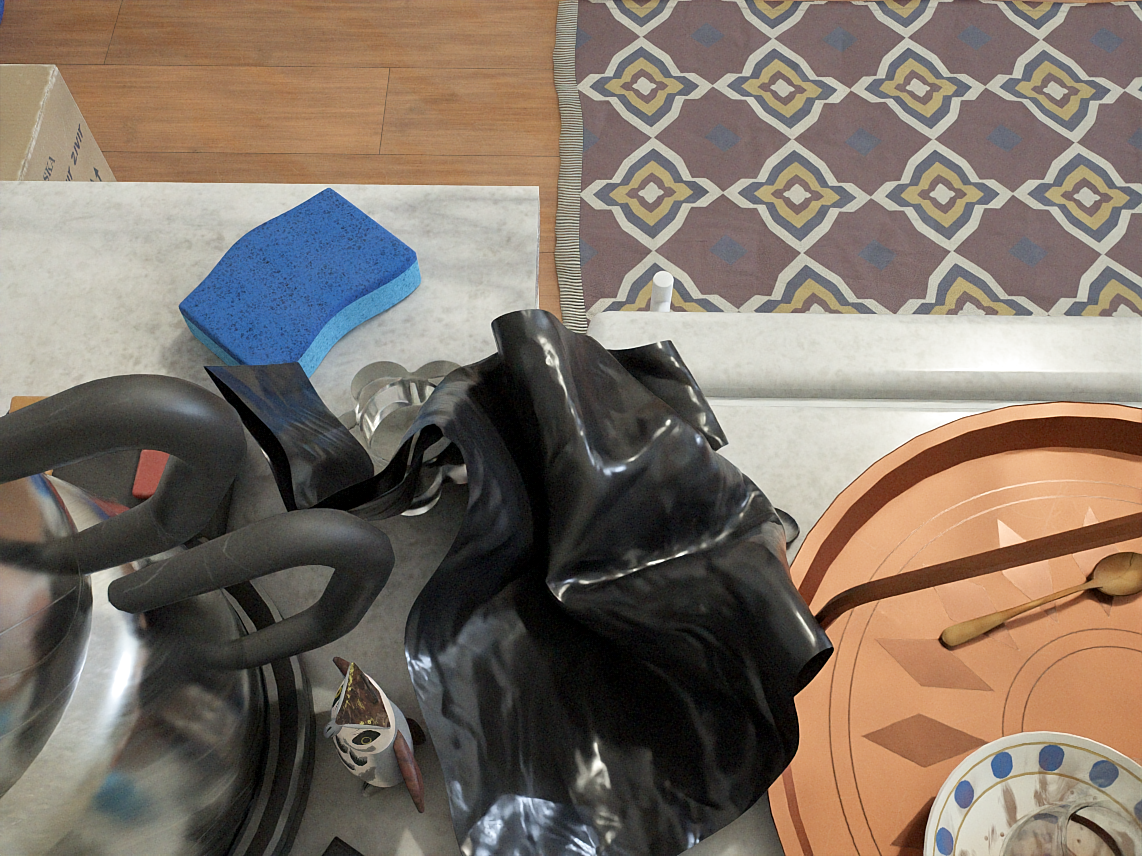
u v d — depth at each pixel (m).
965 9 1.956
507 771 0.460
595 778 0.487
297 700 0.449
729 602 0.454
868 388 0.613
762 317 0.630
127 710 0.342
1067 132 1.825
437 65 1.899
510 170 1.790
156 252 0.594
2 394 0.552
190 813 0.375
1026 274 1.688
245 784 0.413
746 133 1.823
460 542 0.437
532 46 1.921
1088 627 0.536
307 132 1.827
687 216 1.741
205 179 1.780
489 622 0.486
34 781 0.322
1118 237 1.724
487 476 0.448
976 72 1.888
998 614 0.531
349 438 0.508
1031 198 1.760
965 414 0.595
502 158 1.802
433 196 0.612
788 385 0.613
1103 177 1.781
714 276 1.684
